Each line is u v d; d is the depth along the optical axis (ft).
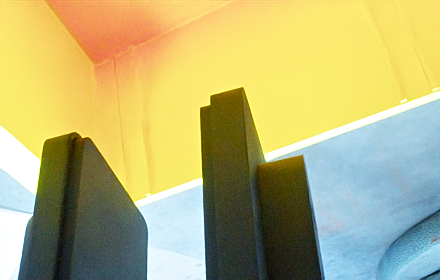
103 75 0.672
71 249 0.266
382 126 0.862
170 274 7.685
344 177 0.974
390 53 0.512
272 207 0.265
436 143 0.914
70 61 0.627
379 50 0.518
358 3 0.548
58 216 0.274
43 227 0.274
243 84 0.573
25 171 0.518
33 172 0.520
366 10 0.536
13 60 0.510
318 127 0.516
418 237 1.136
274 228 0.259
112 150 0.620
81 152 0.296
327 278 1.349
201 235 1.106
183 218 1.044
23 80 0.517
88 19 0.625
